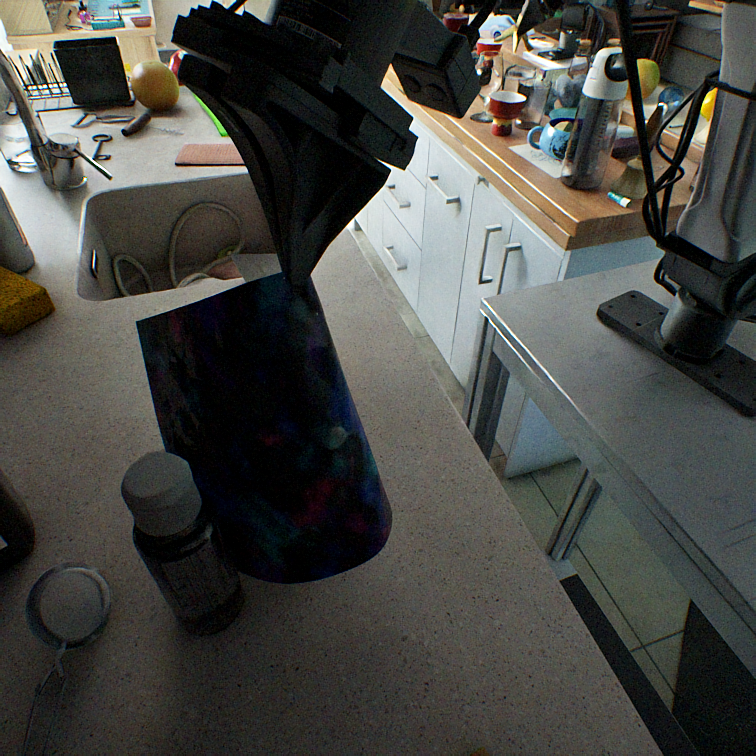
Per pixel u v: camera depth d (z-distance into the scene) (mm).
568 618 422
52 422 563
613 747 361
